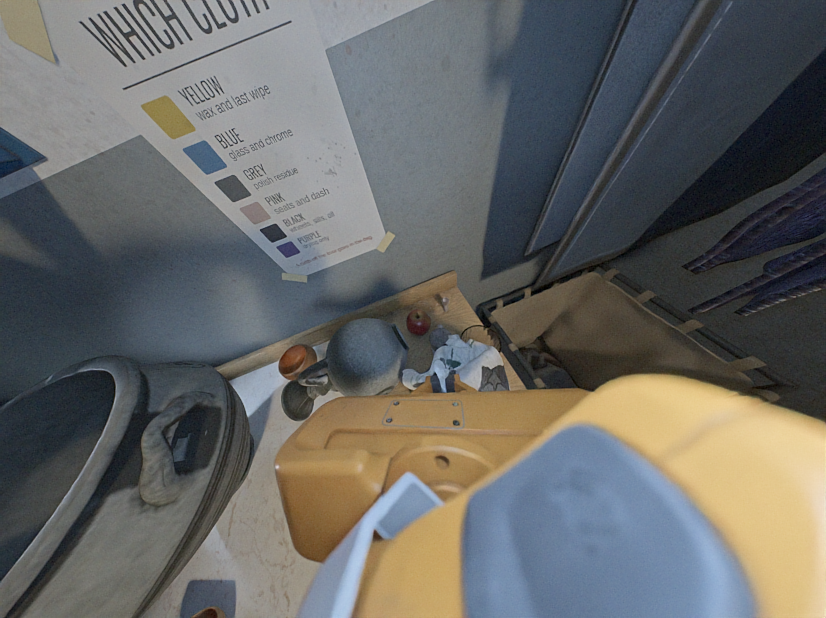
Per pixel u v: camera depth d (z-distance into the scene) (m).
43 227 0.214
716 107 0.159
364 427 0.114
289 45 0.170
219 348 0.457
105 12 0.138
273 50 0.169
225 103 0.184
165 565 0.189
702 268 0.245
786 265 0.189
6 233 0.209
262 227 0.278
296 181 0.248
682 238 0.496
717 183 0.251
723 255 0.226
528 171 0.335
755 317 0.436
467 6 0.183
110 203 0.215
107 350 0.368
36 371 0.357
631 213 0.242
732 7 0.111
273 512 0.322
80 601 0.155
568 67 0.240
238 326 0.420
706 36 0.119
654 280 0.582
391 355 0.300
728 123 0.174
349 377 0.278
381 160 0.259
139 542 0.179
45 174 0.187
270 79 0.181
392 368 0.299
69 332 0.318
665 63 0.125
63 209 0.208
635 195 0.218
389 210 0.316
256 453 0.385
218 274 0.315
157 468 0.182
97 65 0.152
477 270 0.519
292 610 0.256
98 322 0.319
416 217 0.341
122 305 0.308
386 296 0.490
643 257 0.586
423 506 0.055
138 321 0.339
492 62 0.217
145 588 0.178
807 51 0.145
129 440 0.196
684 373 0.508
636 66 0.155
